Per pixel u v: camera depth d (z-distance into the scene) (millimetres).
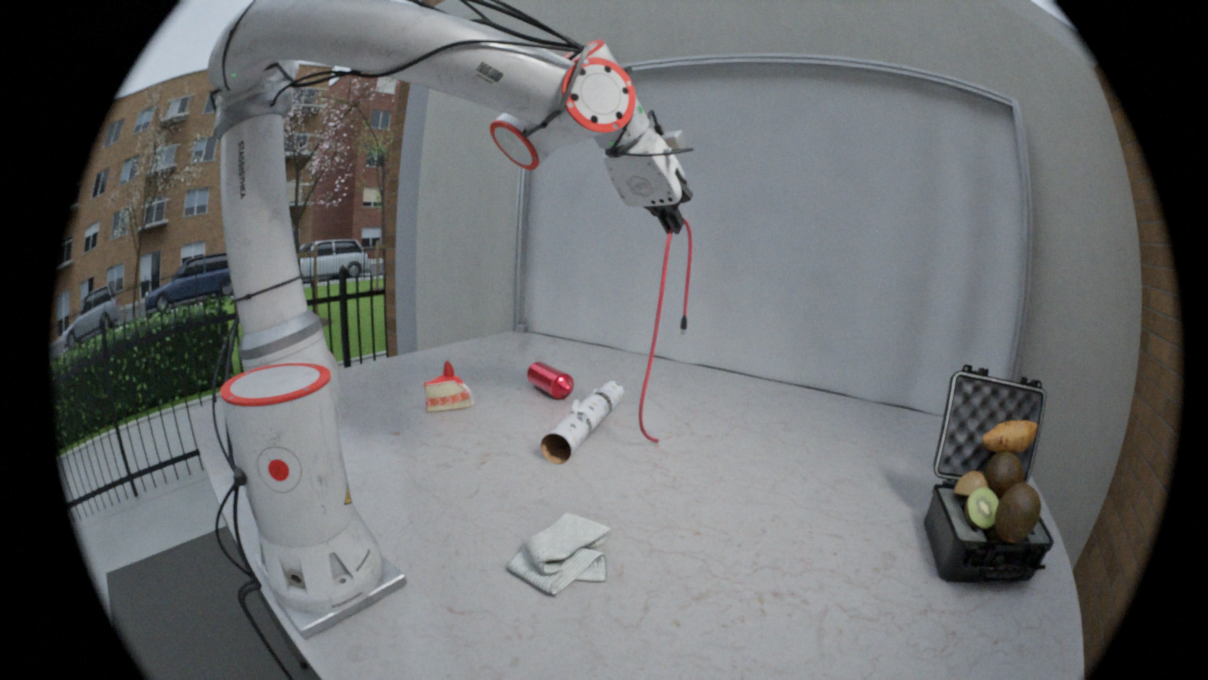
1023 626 259
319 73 283
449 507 551
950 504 468
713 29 1109
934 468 530
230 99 254
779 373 1228
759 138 1118
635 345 1442
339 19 223
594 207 1427
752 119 1112
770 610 400
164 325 2295
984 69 690
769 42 1040
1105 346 636
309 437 304
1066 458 777
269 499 283
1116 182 410
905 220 956
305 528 304
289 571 298
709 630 377
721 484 664
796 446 807
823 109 996
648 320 1412
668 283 1358
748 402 1042
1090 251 625
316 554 312
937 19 713
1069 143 558
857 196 1016
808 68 981
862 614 376
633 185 622
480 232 1745
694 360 1356
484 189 1693
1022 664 198
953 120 800
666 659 341
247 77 235
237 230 323
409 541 469
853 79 924
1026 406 466
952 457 525
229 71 200
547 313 1620
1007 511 340
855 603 395
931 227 928
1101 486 650
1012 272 807
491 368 1180
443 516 530
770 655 339
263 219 340
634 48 1254
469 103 1654
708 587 440
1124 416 569
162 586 777
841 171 1020
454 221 1813
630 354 1422
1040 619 250
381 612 350
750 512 588
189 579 961
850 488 648
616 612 400
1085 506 704
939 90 796
